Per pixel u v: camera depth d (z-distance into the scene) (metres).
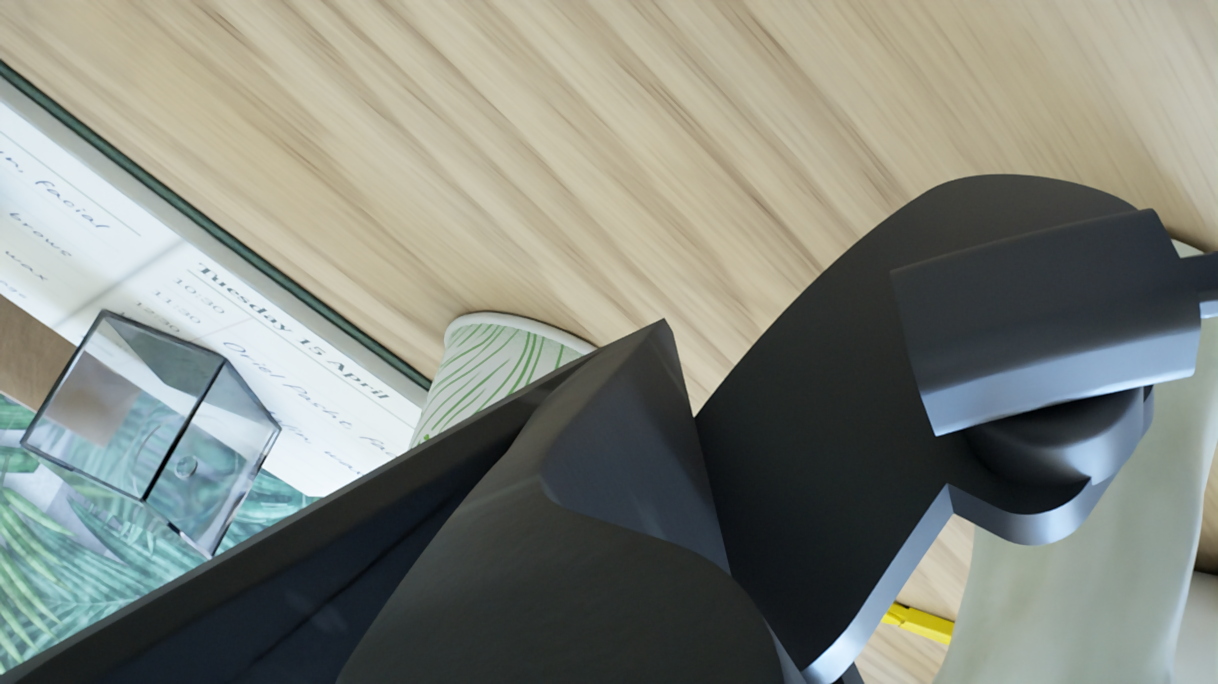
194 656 0.051
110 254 0.408
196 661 0.051
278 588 0.056
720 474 0.076
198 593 0.053
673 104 0.222
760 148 0.224
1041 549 0.179
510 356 0.333
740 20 0.194
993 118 0.190
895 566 0.066
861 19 0.182
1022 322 0.058
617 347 0.079
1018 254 0.061
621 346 0.077
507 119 0.249
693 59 0.208
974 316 0.059
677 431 0.065
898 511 0.068
